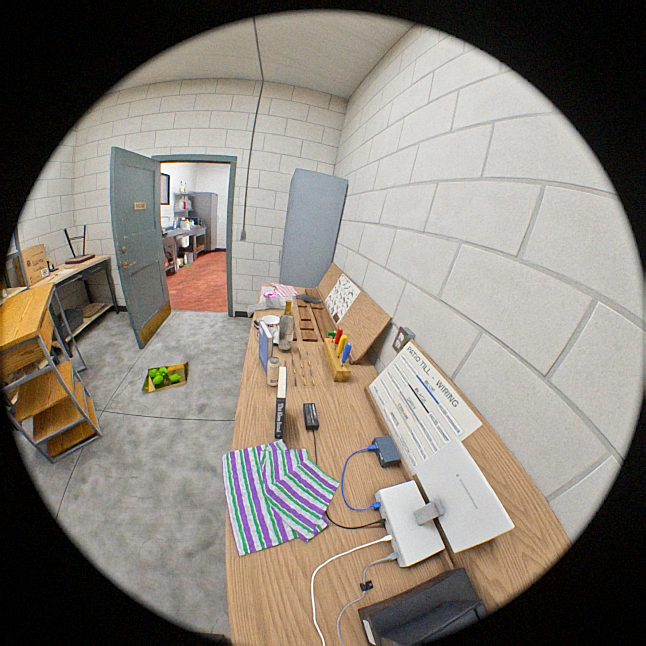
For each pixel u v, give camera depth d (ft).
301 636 0.630
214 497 3.344
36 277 3.368
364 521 1.510
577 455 0.762
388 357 3.342
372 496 1.727
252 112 5.288
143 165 4.499
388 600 0.865
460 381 1.952
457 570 0.933
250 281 8.963
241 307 9.548
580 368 0.870
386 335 3.436
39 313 2.107
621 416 0.522
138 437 3.841
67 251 5.189
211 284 12.823
